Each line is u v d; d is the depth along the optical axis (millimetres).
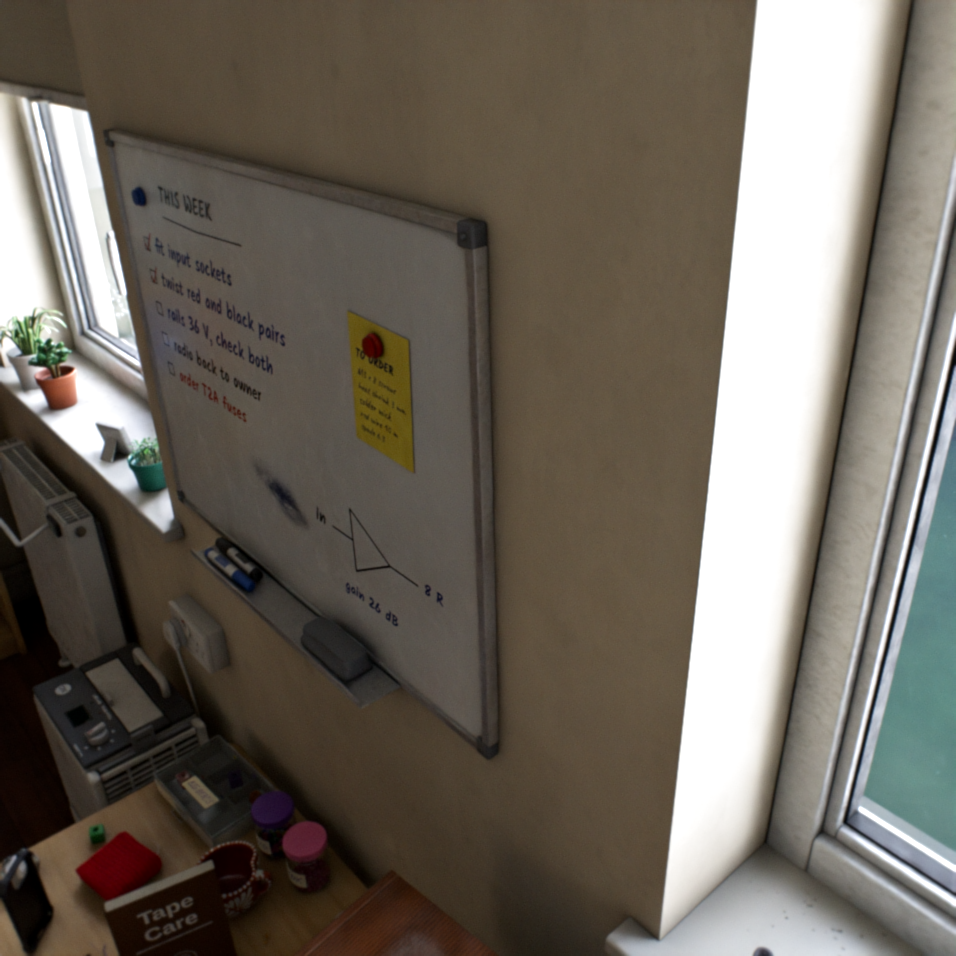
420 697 1129
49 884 1500
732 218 591
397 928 968
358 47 822
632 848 918
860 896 952
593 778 929
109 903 1227
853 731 908
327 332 1010
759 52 545
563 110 667
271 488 1272
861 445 779
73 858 1544
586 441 768
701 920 955
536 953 1161
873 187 688
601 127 646
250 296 1124
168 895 1255
